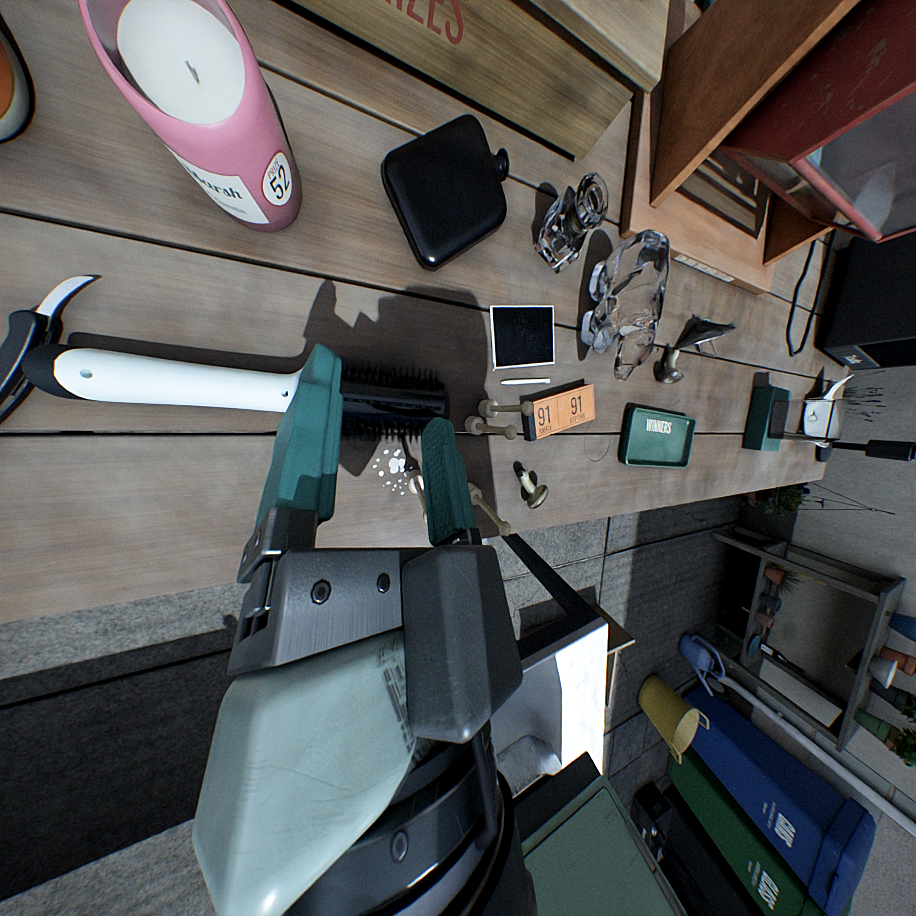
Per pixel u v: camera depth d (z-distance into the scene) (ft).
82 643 2.410
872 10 0.645
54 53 0.525
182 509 0.707
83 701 2.471
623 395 1.303
